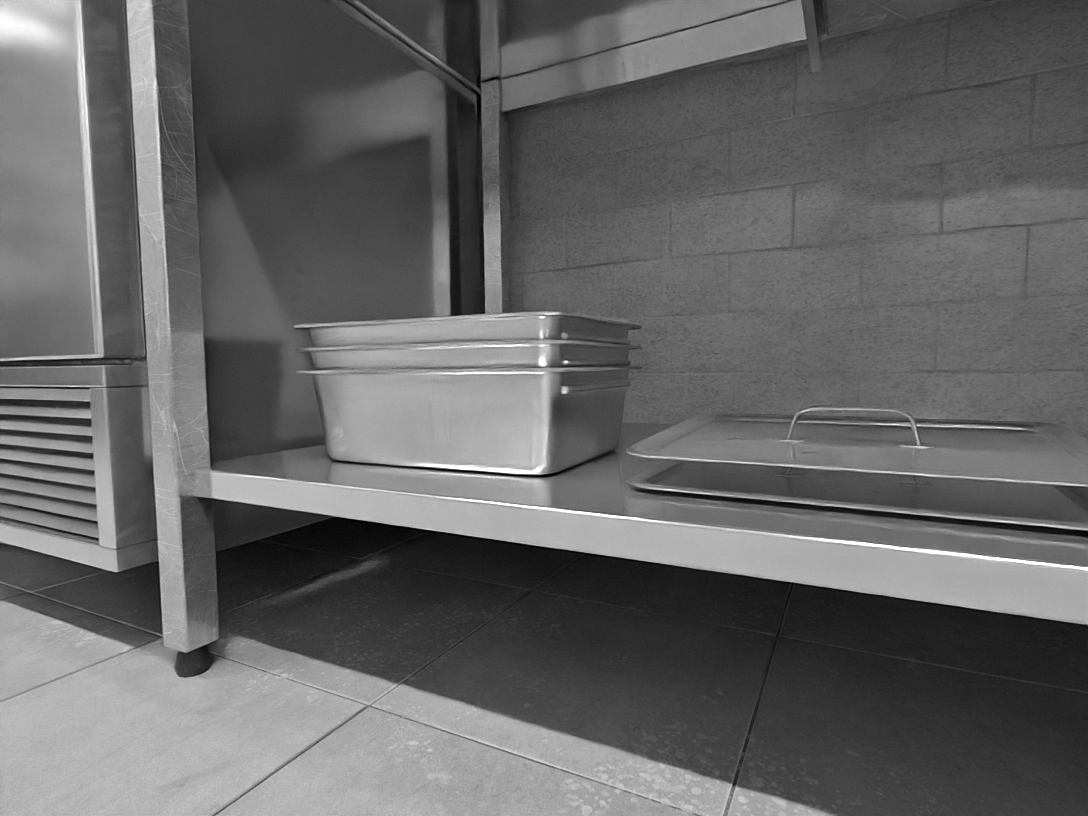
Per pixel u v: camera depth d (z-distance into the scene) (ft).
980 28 2.799
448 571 3.130
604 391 2.122
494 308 3.818
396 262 3.308
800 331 3.242
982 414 2.895
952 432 1.798
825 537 1.155
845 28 2.419
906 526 1.222
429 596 2.791
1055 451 1.487
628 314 3.683
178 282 1.987
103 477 2.077
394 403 1.978
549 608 2.637
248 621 2.540
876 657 2.165
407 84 3.354
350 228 3.003
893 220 3.010
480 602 2.713
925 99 2.915
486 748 1.675
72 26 1.965
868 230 3.063
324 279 2.865
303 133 2.738
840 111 3.085
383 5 2.951
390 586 2.925
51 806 1.472
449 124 3.704
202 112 2.317
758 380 3.359
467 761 1.620
